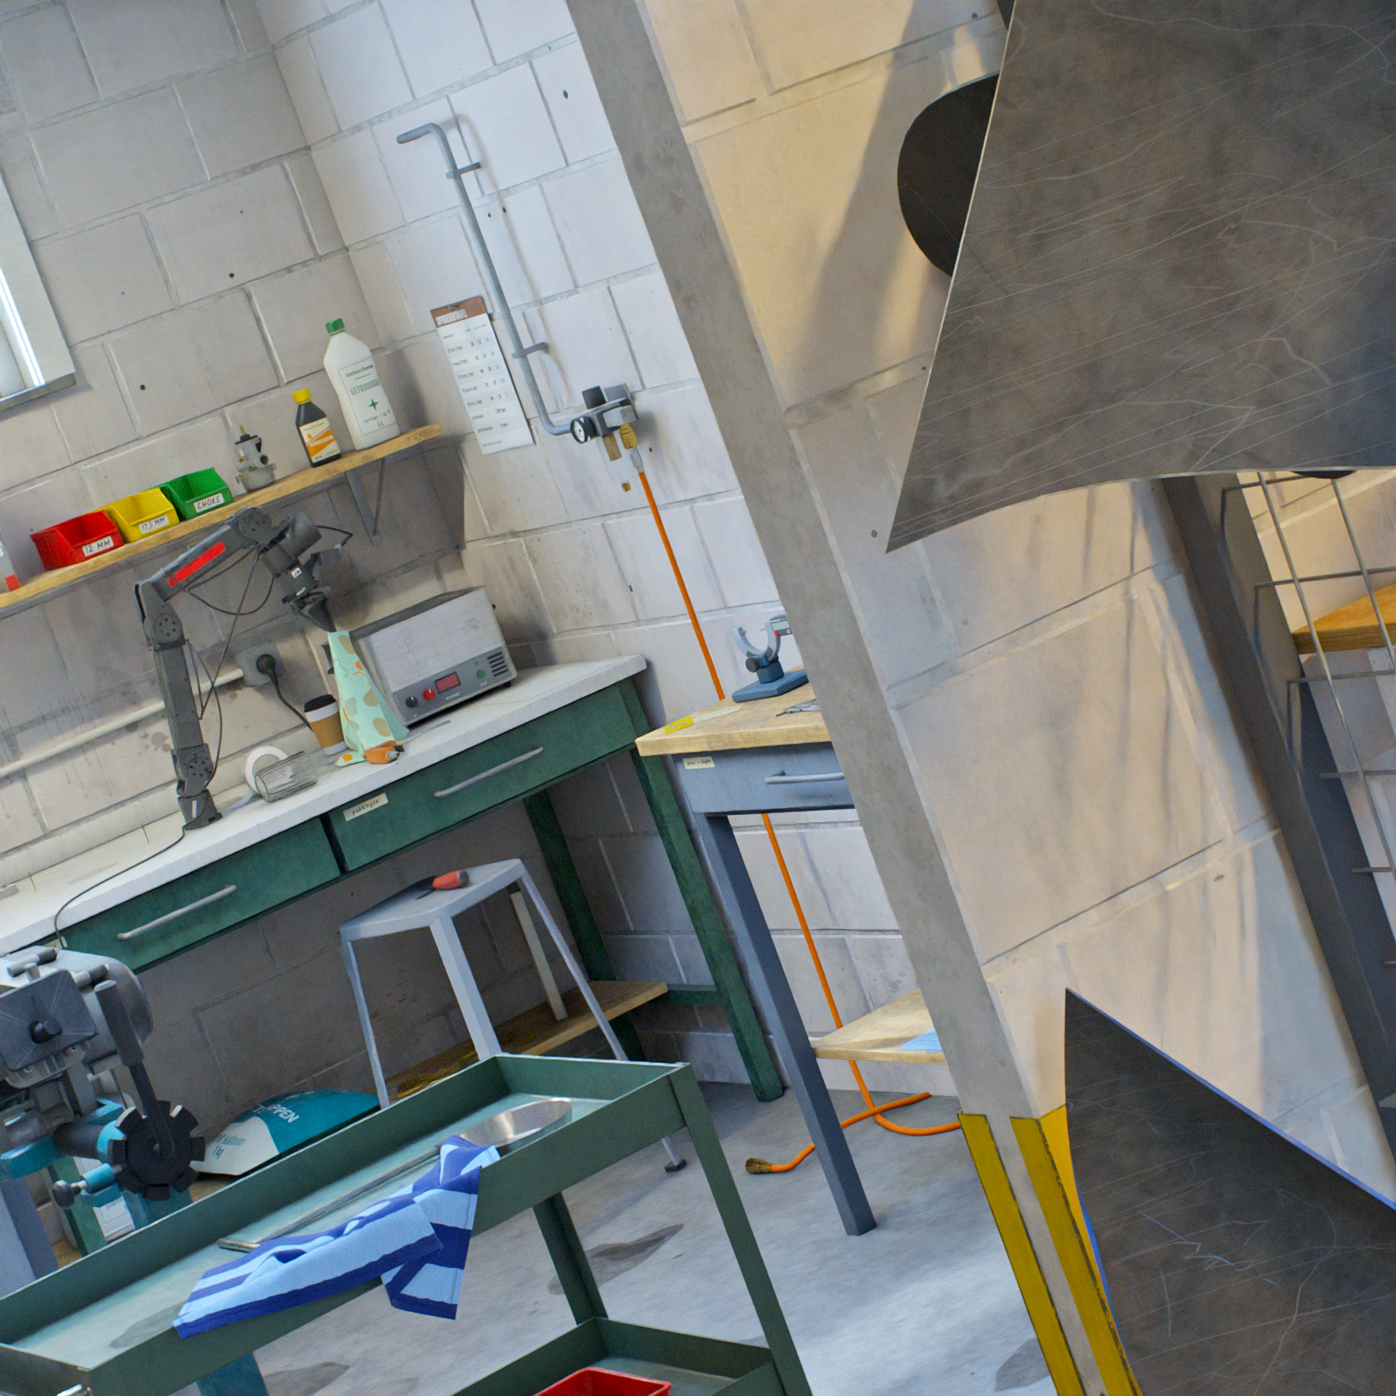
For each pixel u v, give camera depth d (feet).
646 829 24.610
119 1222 23.066
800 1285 20.256
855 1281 19.992
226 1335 12.612
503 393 23.963
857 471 8.894
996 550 9.081
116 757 24.025
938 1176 21.300
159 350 24.307
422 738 23.444
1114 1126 8.868
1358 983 9.348
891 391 8.954
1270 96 7.072
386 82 23.733
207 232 24.510
